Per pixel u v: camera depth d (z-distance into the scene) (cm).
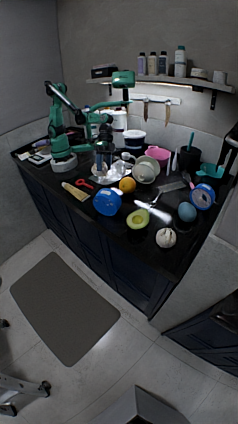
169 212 56.5
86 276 132.6
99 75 73.3
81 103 110.7
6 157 104.0
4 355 77.8
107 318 106.9
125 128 88.8
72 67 91.6
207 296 36.5
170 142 83.6
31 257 145.5
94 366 81.6
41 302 113.9
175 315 59.4
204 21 31.6
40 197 109.4
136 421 26.9
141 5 37.9
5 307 107.7
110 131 53.5
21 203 133.1
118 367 81.3
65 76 101.7
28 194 135.2
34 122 107.7
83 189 67.8
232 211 21.8
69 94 112.5
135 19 45.9
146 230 51.4
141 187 67.1
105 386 71.0
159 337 95.5
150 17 41.8
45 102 105.8
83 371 78.5
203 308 41.1
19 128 100.9
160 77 54.6
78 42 73.0
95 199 52.5
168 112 70.1
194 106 63.2
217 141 65.2
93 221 56.2
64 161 77.4
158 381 72.2
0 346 82.4
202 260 31.0
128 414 32.6
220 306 31.2
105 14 49.5
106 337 97.3
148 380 73.4
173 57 52.6
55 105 60.2
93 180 71.6
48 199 96.6
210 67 46.1
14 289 120.1
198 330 48.3
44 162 88.2
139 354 87.6
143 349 90.1
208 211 56.0
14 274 131.5
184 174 73.6
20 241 148.5
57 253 149.1
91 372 78.3
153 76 56.1
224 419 38.0
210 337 46.8
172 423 30.0
